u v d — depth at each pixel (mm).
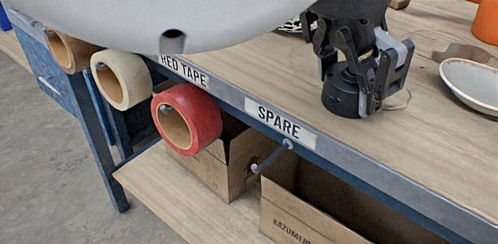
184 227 1034
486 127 390
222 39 86
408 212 397
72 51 655
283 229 934
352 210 998
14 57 1771
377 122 393
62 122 1665
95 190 1388
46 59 1351
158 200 1100
